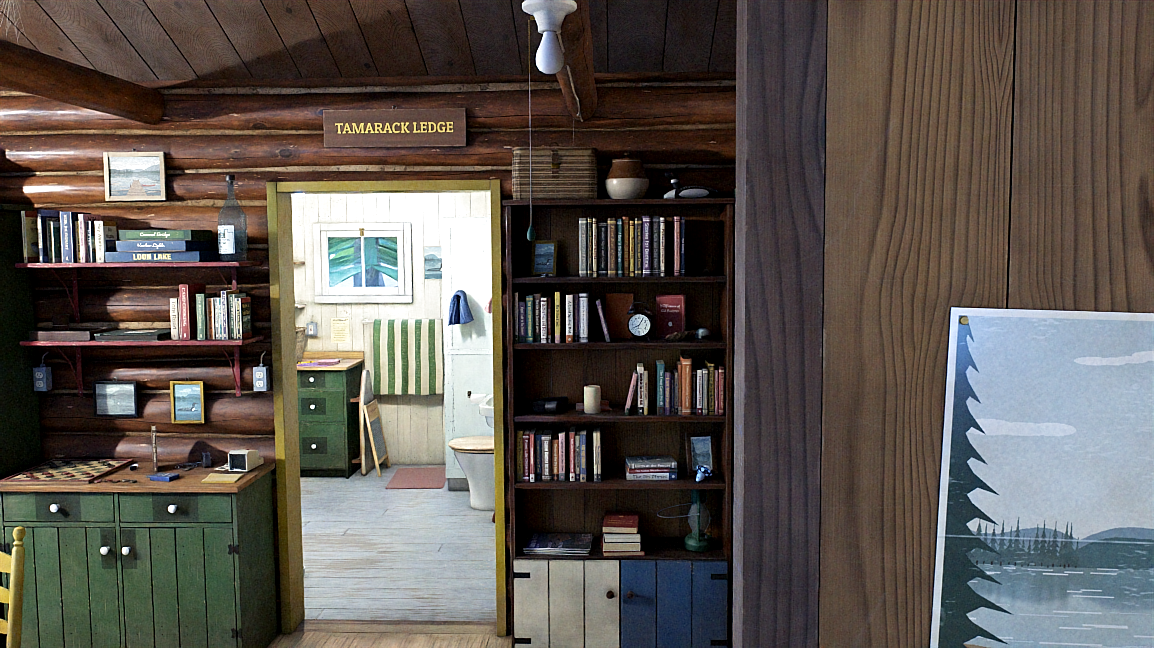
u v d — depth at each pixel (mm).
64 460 4113
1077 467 838
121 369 4149
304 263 7331
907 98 819
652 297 3997
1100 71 811
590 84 3288
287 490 4157
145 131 4087
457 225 6456
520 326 3787
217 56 3869
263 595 4024
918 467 845
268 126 4052
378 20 3639
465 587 4759
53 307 4124
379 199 7278
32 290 4095
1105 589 846
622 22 3636
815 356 840
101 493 3760
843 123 823
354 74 3981
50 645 3822
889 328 836
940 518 846
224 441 4173
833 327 838
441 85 4011
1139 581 844
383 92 4027
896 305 834
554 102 3968
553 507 4088
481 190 4036
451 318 6454
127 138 4072
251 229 4068
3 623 2789
